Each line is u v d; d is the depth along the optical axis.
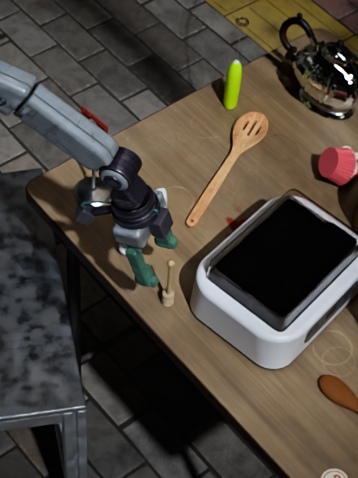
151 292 1.723
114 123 2.968
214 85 2.022
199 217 1.811
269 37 3.233
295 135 1.956
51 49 3.138
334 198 1.870
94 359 2.505
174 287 1.732
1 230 2.006
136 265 1.548
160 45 3.177
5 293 1.920
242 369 1.646
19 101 1.364
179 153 1.909
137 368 2.500
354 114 2.002
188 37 3.212
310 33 1.925
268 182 1.882
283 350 1.605
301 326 1.597
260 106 1.996
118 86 3.059
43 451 2.347
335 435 1.584
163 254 1.771
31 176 2.092
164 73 3.104
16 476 2.305
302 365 1.657
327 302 1.628
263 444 1.569
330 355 1.672
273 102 2.005
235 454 2.376
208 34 3.224
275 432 1.582
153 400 2.449
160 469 2.341
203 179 1.876
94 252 1.764
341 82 1.904
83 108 1.699
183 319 1.696
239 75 1.921
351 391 1.621
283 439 1.576
